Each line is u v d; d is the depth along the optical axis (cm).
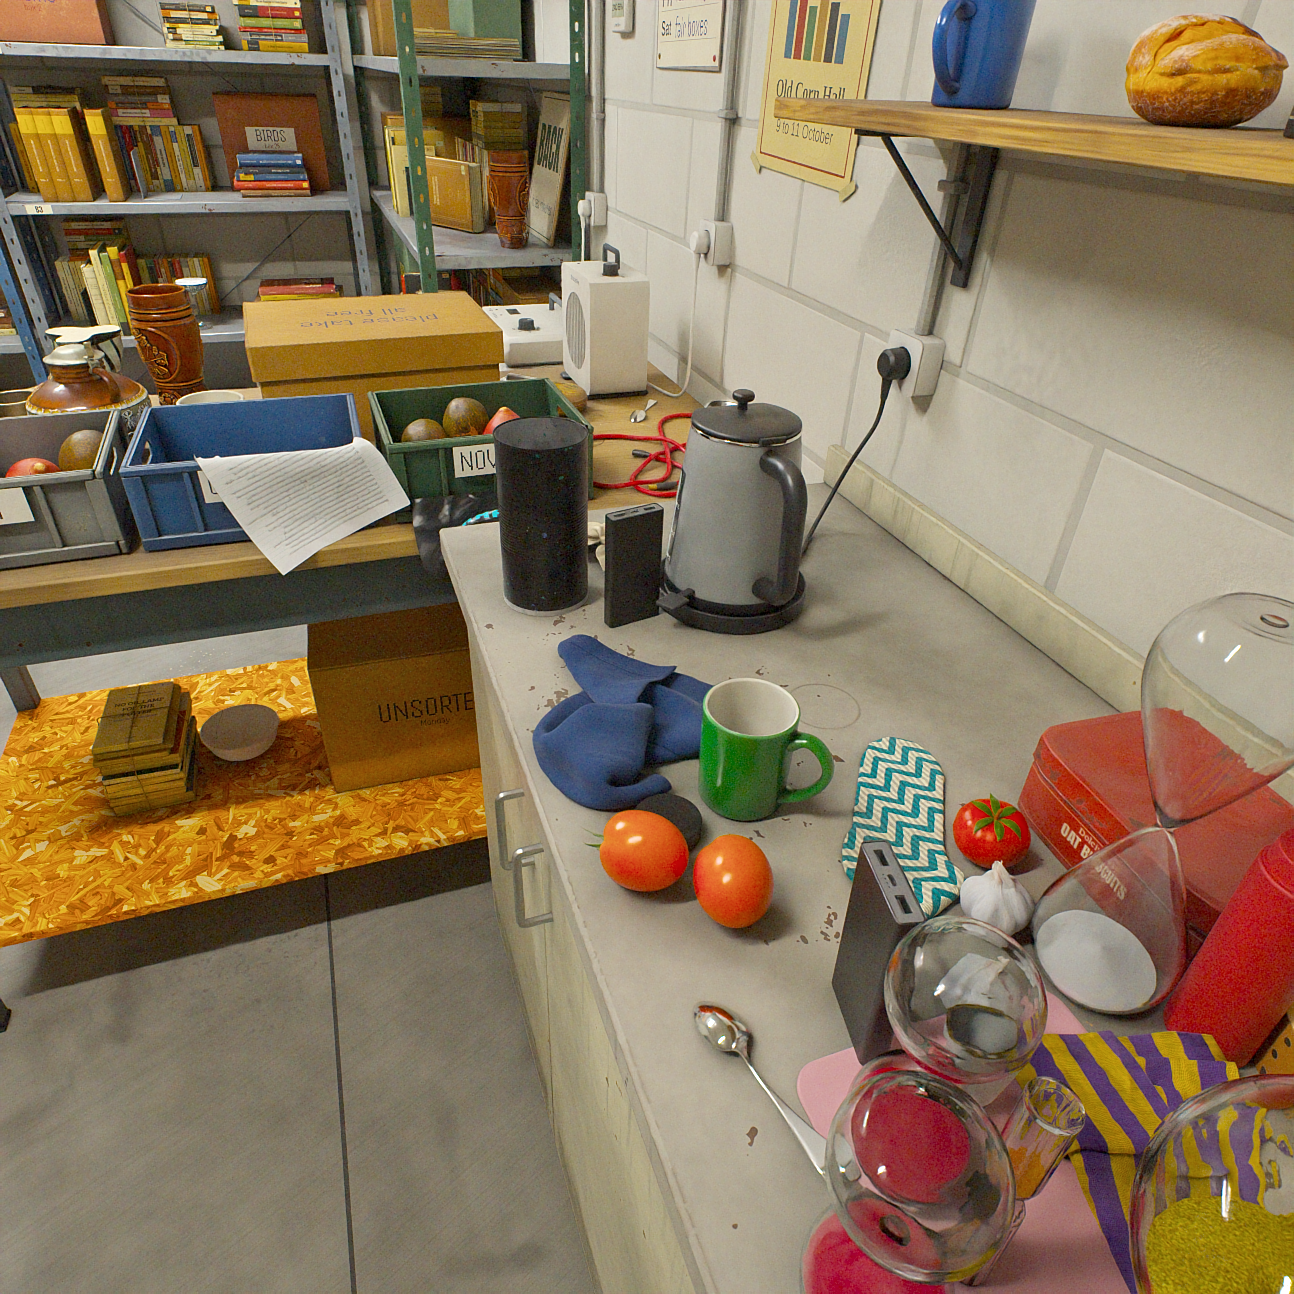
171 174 299.9
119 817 161.2
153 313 142.0
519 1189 130.6
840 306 126.2
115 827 159.1
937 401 109.5
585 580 99.4
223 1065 145.1
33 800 164.1
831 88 119.1
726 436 86.9
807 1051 55.5
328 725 158.8
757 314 150.5
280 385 141.0
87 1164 131.6
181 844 156.2
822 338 132.3
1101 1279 45.3
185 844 156.3
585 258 232.2
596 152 209.3
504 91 292.3
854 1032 55.2
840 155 119.7
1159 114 63.0
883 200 113.1
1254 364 71.4
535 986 117.7
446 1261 122.5
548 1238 125.3
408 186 267.7
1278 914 48.4
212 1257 122.0
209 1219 126.0
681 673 89.6
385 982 159.1
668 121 172.0
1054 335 90.3
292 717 187.0
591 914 63.9
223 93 292.5
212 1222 125.7
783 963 60.9
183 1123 137.1
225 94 292.9
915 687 88.9
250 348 135.8
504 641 93.5
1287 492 70.6
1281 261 68.1
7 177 297.8
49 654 117.0
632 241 201.6
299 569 118.4
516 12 242.8
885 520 118.6
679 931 62.9
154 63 296.0
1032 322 92.8
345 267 349.2
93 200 277.6
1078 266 86.1
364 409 147.9
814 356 135.3
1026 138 64.7
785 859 68.9
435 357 147.0
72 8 255.2
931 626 98.8
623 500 134.1
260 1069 144.7
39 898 145.4
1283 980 50.0
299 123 303.9
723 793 70.8
